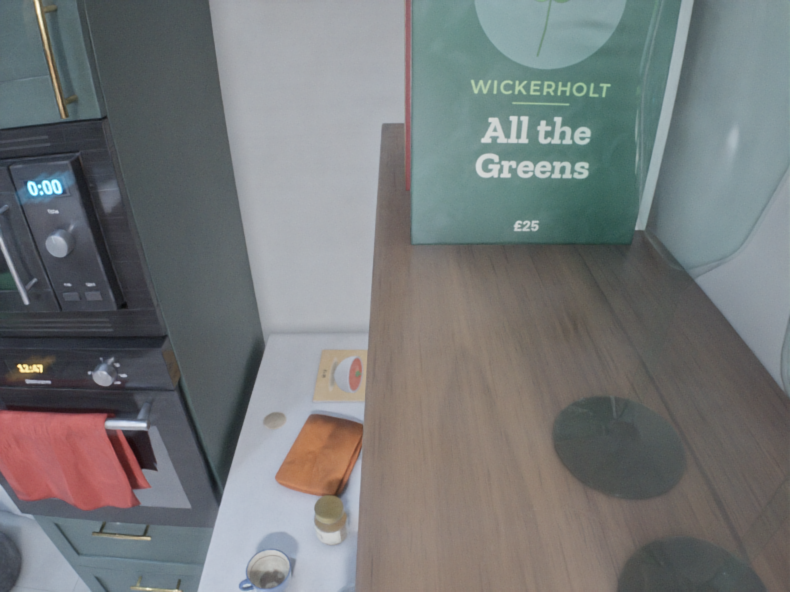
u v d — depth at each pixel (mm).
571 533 203
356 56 1208
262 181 1383
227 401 1295
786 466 223
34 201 750
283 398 1426
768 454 230
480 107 345
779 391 265
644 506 212
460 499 218
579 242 403
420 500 218
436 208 387
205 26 1113
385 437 247
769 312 282
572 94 340
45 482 1068
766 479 218
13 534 1969
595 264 379
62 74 673
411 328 318
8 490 1191
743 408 256
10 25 634
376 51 1202
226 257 1307
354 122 1298
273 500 1155
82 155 742
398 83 1245
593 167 369
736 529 199
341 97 1262
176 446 1075
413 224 394
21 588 1773
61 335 936
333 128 1306
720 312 328
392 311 332
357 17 1157
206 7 1111
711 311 329
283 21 1158
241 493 1169
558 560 193
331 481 1168
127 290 881
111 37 718
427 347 303
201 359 1124
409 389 274
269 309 1617
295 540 1072
